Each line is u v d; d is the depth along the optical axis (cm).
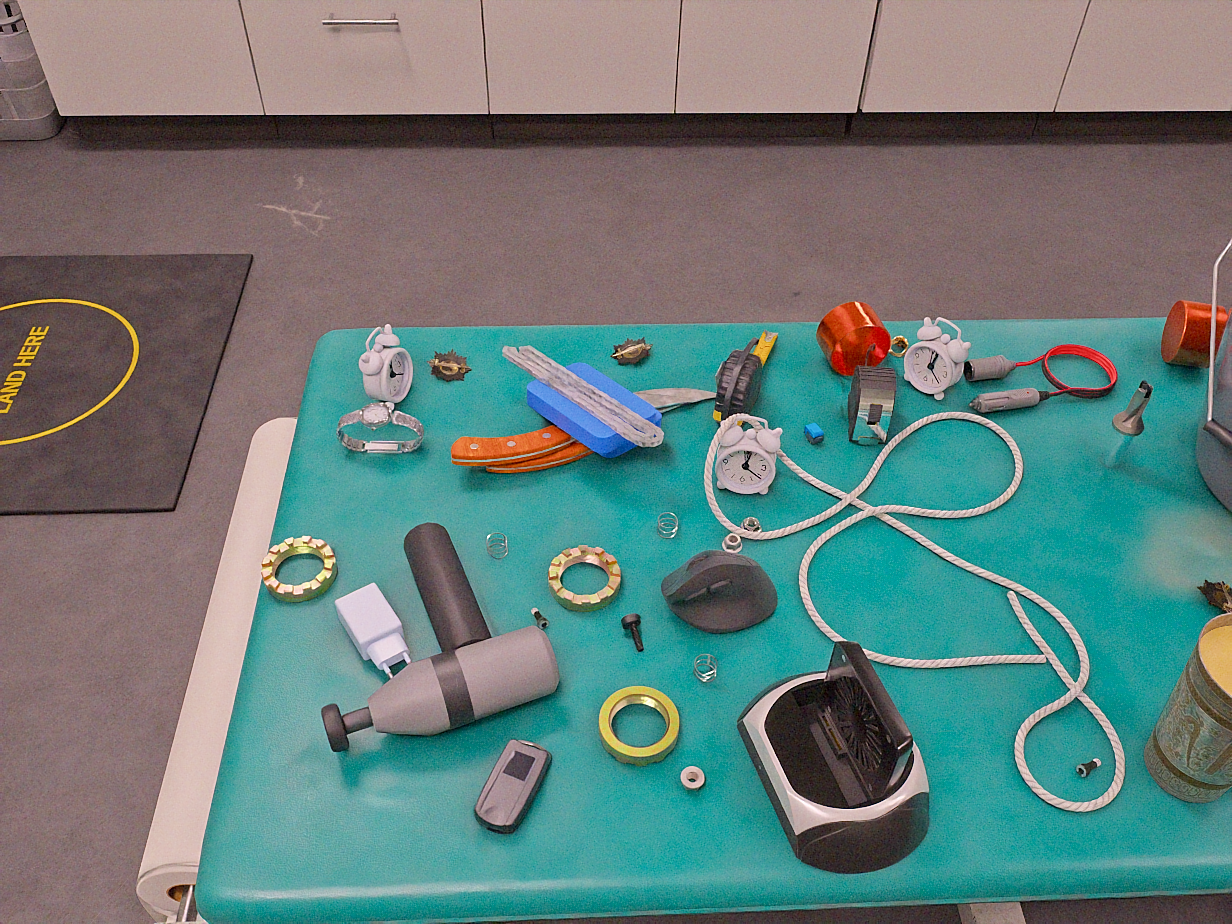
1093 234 240.4
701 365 122.7
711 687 93.8
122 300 215.8
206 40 235.4
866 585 101.6
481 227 237.4
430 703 86.2
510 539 104.6
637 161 257.2
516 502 107.8
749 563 96.9
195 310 214.1
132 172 249.5
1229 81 253.4
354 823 84.9
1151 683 95.0
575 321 216.0
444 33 236.8
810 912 136.8
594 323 215.7
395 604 99.2
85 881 137.6
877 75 248.3
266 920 81.4
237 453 189.3
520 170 253.5
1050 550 104.9
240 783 87.1
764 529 106.0
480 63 241.9
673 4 234.6
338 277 224.2
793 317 218.3
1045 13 239.8
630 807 86.3
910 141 266.1
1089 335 127.9
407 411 116.6
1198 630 98.9
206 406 196.5
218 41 235.7
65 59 237.0
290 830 84.5
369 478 109.9
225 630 106.8
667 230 238.1
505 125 260.4
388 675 92.3
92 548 174.3
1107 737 91.3
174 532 176.9
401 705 86.3
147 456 186.8
